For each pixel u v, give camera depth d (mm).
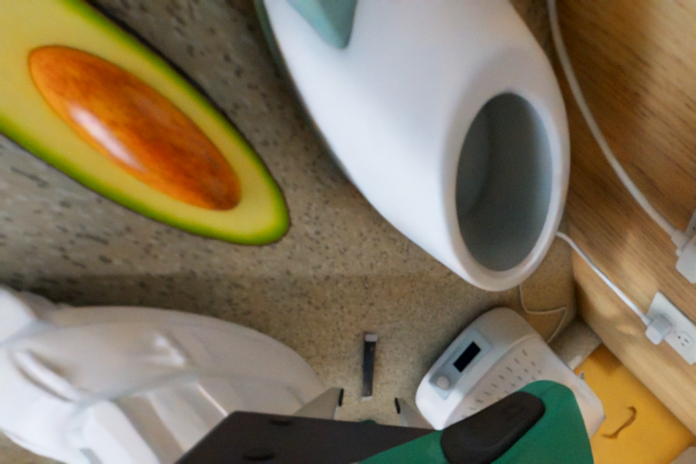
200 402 125
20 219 102
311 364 230
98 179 92
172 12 94
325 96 104
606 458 612
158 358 118
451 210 117
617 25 144
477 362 325
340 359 246
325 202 159
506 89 99
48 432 107
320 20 82
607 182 232
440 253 139
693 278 201
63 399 104
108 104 81
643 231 242
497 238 181
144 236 124
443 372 331
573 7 153
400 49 86
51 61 75
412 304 257
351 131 108
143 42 83
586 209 282
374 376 292
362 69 92
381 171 114
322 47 93
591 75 174
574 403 65
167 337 122
